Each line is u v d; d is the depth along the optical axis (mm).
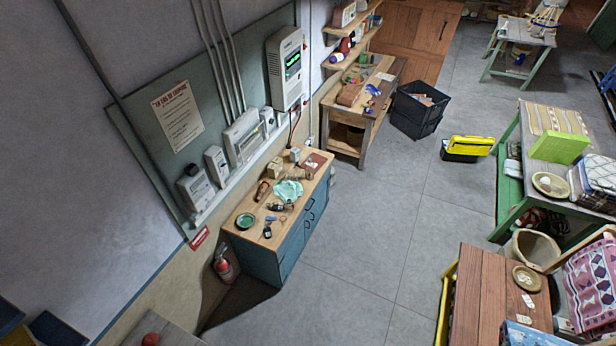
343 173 3237
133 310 1373
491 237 2584
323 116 2954
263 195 2049
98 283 1139
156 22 1009
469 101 4308
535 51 5006
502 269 1904
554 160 2320
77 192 946
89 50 824
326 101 2845
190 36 1162
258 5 1495
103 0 837
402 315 2188
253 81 1644
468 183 3144
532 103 2956
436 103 3273
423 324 2145
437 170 3281
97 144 957
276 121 2072
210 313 2146
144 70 1027
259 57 1621
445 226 2753
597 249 1469
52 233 915
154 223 1315
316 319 2165
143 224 1255
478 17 6543
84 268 1060
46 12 729
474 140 3036
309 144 2861
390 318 2174
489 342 1603
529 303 1751
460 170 3283
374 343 2055
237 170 1795
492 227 2749
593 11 7324
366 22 2940
